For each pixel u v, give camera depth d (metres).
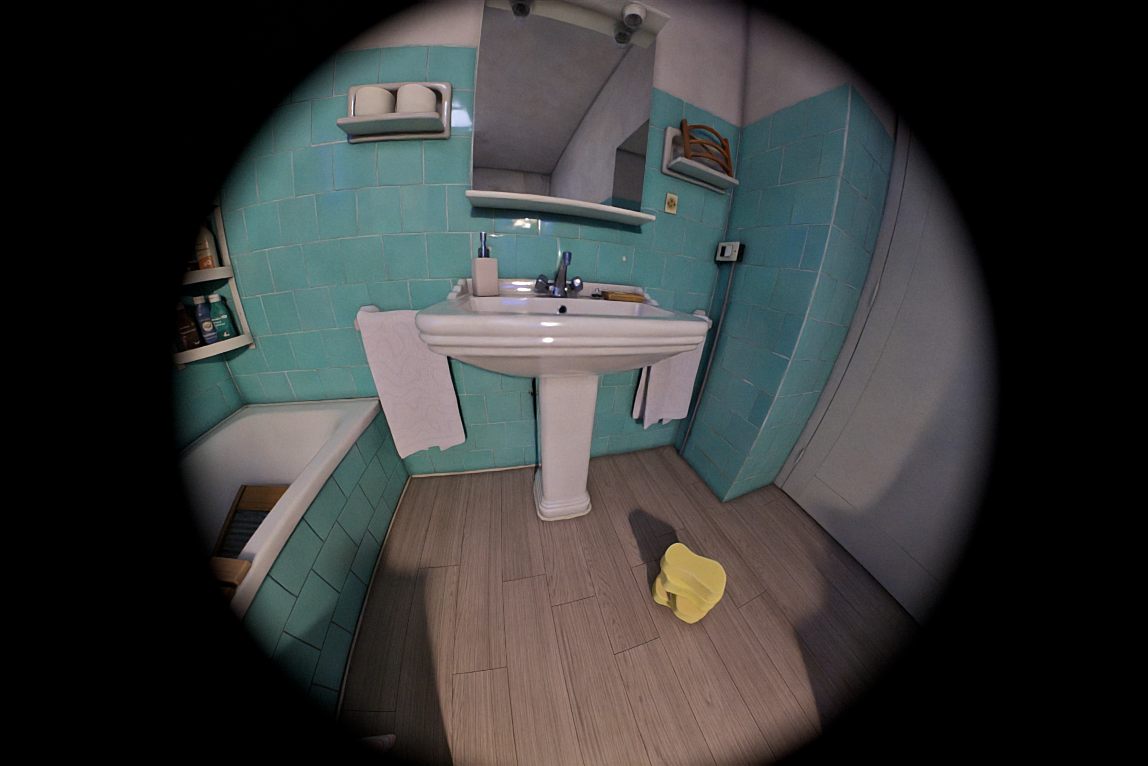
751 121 0.678
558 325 0.425
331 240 0.569
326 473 0.508
